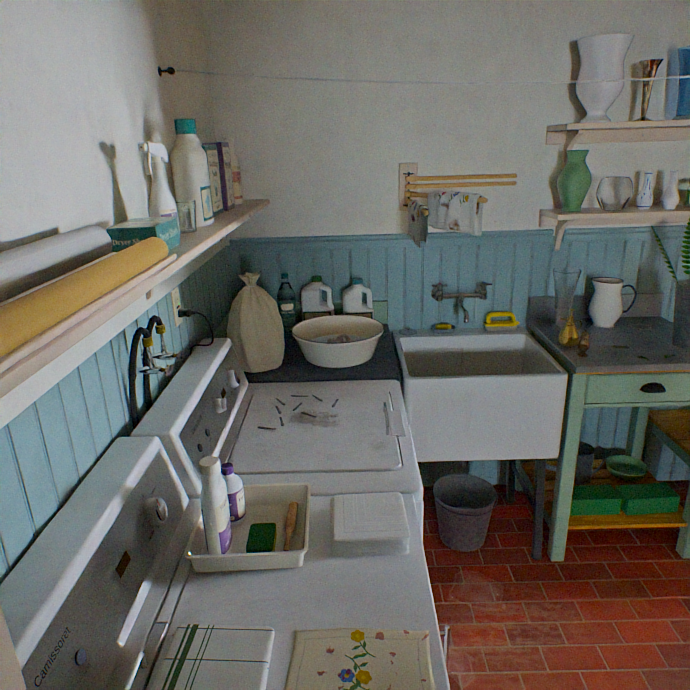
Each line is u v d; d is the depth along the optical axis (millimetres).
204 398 1538
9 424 893
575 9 2179
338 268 2531
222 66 2249
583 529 2569
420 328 2629
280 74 2259
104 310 773
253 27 2202
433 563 2390
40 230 998
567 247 2498
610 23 2196
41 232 1001
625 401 2124
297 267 2534
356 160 2372
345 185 2407
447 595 2218
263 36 2212
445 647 1321
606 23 2196
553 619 2091
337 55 2235
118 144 1348
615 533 2537
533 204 2434
